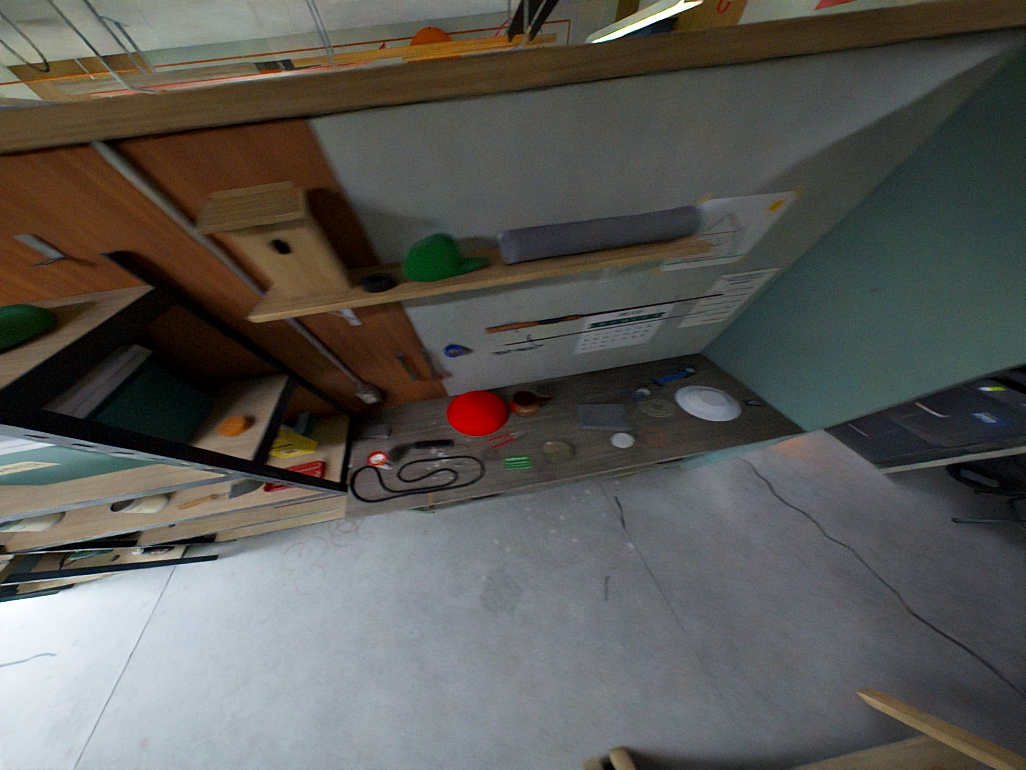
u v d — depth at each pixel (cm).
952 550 130.1
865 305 74.7
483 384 121.5
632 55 38.8
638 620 122.7
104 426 41.1
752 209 66.6
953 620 113.9
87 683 124.4
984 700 99.1
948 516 139.9
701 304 97.2
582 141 48.5
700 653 113.8
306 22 232.3
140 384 60.0
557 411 112.8
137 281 56.3
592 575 135.9
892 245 67.4
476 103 41.8
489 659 118.1
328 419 118.9
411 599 135.6
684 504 155.4
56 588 148.2
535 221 59.8
